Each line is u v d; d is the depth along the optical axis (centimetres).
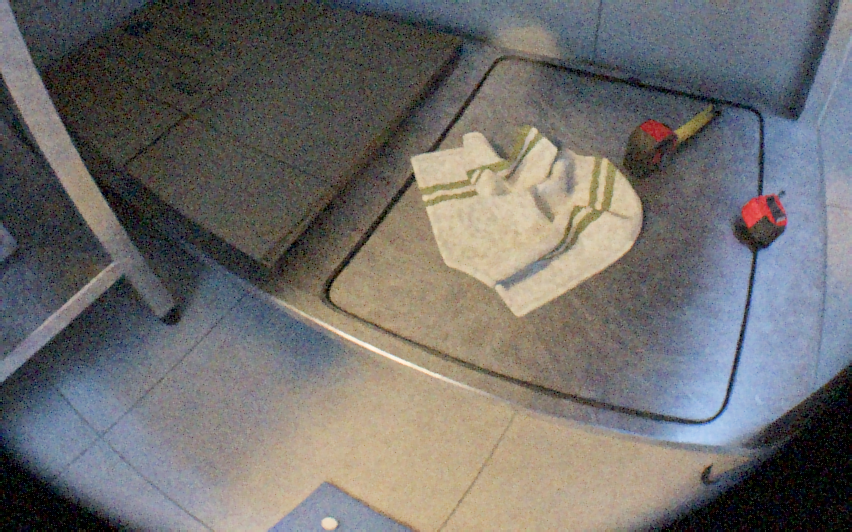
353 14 106.0
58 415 48.9
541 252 51.6
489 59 93.0
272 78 89.0
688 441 30.9
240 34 102.4
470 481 44.6
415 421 54.0
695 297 46.5
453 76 89.7
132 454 46.0
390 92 83.5
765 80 74.6
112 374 58.2
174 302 67.6
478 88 85.6
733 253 50.3
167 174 69.6
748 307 42.4
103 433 48.1
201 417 53.7
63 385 54.2
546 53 96.1
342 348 65.5
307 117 79.6
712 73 79.8
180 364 61.7
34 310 48.6
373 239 61.5
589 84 83.9
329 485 44.4
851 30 56.5
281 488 44.4
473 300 52.3
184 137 76.7
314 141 74.8
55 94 87.6
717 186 60.3
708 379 36.7
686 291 47.6
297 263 58.6
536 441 48.7
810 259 45.2
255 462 47.9
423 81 85.3
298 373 61.6
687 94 77.3
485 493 42.6
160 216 65.3
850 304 50.4
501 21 98.1
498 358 45.2
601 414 36.9
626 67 88.6
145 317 69.0
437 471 46.6
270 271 57.6
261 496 42.9
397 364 46.9
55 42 104.3
